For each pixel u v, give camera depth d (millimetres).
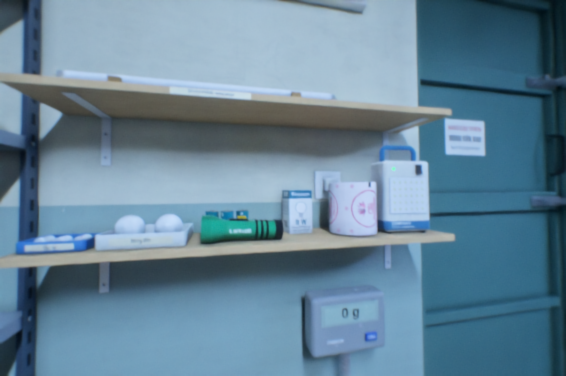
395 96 802
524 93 1114
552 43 1130
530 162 1118
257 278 687
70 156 595
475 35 1067
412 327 792
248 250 495
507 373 1055
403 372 781
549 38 1132
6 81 414
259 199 694
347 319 639
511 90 1080
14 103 573
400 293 786
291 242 522
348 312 641
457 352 1002
